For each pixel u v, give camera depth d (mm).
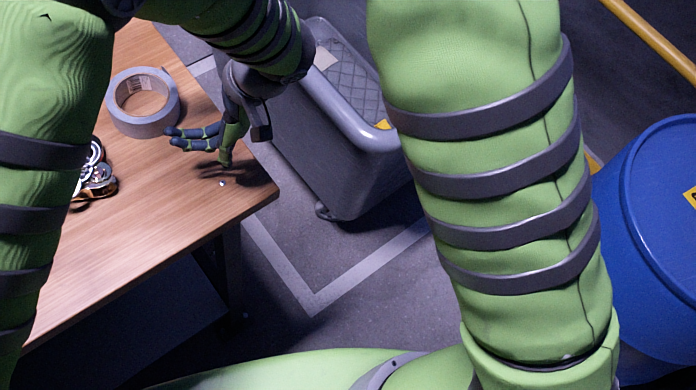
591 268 348
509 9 259
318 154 1550
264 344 1682
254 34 523
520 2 262
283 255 1812
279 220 1863
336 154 1445
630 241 1187
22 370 1343
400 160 1490
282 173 1941
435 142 301
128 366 1379
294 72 668
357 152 1337
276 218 1865
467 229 325
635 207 1207
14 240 311
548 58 282
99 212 894
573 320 357
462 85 274
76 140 327
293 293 1762
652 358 1335
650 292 1173
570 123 307
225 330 1675
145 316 1436
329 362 648
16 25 284
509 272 336
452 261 359
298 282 1780
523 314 351
